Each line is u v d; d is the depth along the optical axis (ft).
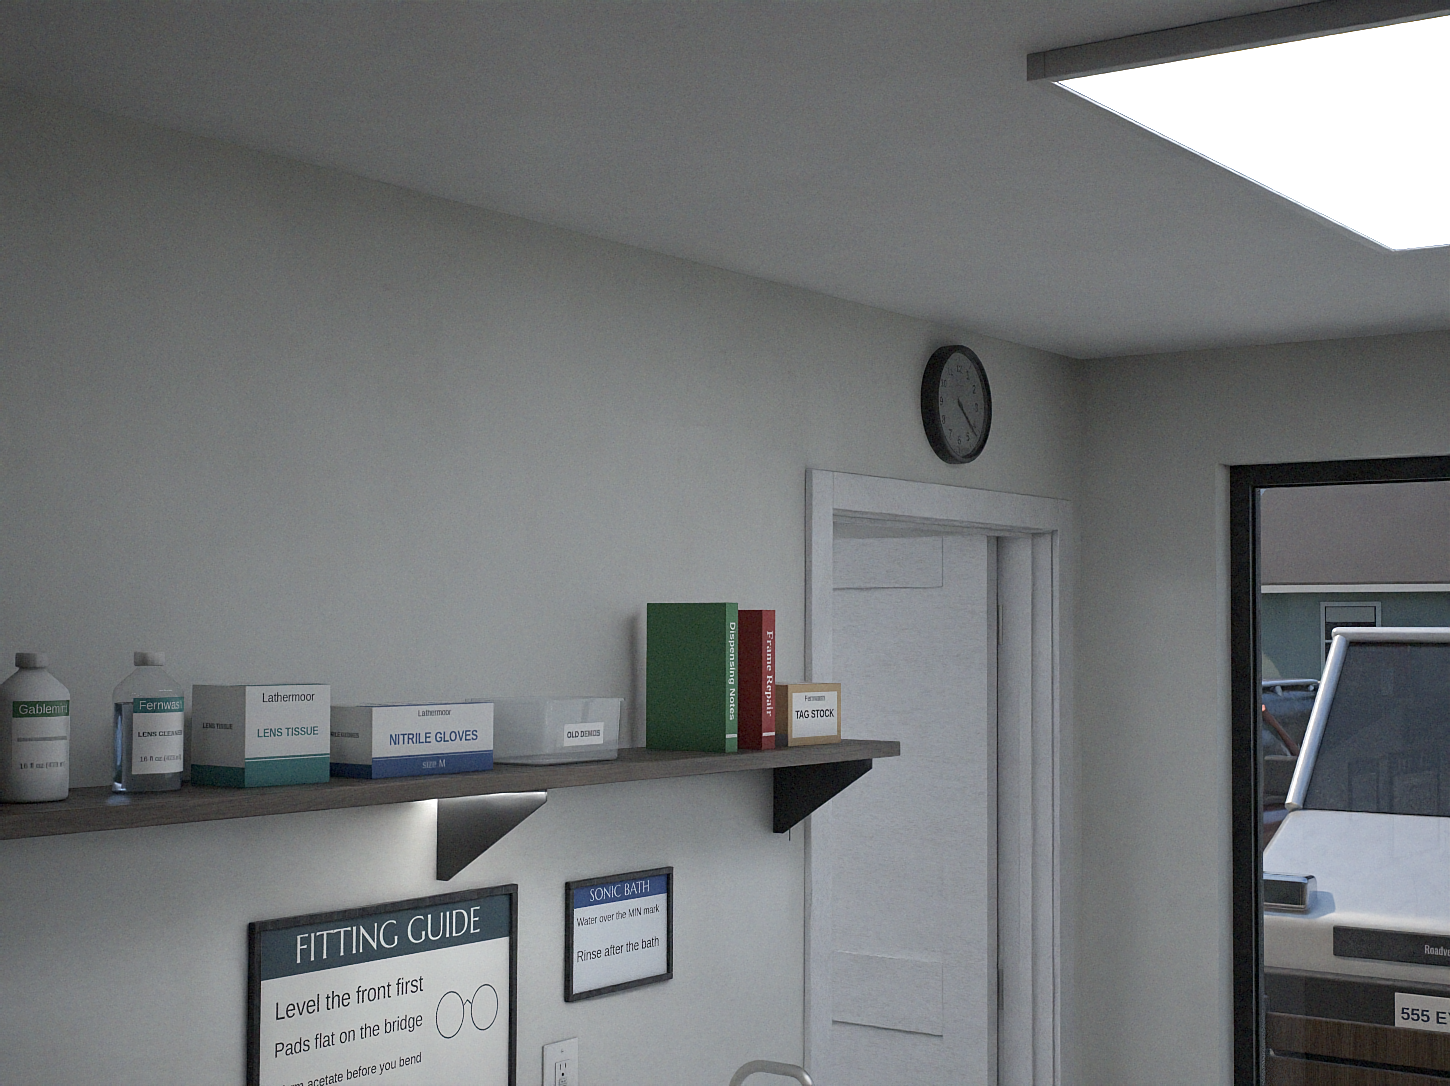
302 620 8.742
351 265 9.025
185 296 8.264
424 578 9.359
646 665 10.493
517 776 8.675
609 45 7.026
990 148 8.501
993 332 13.731
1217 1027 14.257
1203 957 14.336
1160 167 8.835
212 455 8.360
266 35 6.925
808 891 11.861
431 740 8.546
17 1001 7.504
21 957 7.522
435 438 9.439
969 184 9.187
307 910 8.677
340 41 6.992
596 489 10.397
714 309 11.279
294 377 8.736
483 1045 9.527
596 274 10.436
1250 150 8.150
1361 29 6.473
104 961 7.822
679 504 10.974
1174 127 7.784
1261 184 8.746
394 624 9.194
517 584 9.884
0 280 7.558
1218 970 14.268
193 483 8.276
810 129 8.192
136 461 8.046
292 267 8.740
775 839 11.584
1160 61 6.845
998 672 14.832
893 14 6.659
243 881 8.393
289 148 8.553
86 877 7.764
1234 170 8.494
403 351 9.280
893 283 11.812
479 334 9.701
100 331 7.920
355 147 8.531
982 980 14.623
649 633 10.488
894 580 15.211
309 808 7.705
